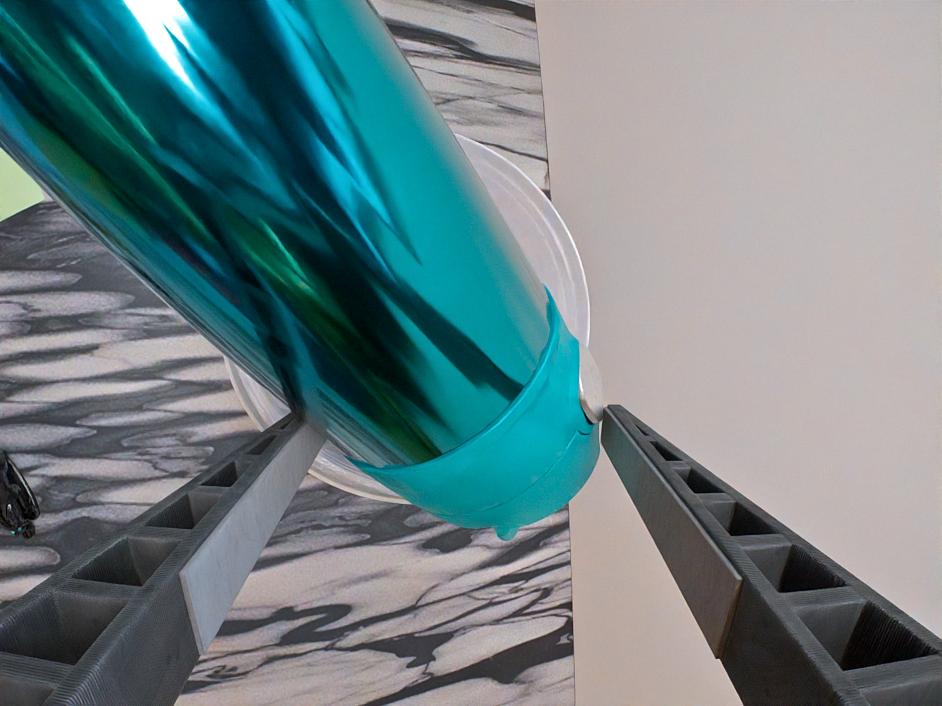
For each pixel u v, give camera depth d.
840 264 0.248
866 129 0.228
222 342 0.093
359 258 0.083
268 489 0.098
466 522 0.140
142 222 0.072
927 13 0.192
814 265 0.262
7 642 0.050
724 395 0.322
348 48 0.074
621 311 0.416
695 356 0.344
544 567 0.473
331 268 0.082
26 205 0.323
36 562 0.309
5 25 0.050
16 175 0.320
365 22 0.078
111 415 0.341
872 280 0.232
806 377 0.268
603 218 0.434
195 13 0.058
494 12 0.506
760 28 0.280
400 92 0.083
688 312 0.349
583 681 0.462
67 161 0.064
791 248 0.275
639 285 0.395
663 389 0.373
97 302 0.342
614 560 0.424
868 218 0.232
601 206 0.436
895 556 0.220
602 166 0.433
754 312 0.300
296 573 0.384
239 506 0.084
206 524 0.077
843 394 0.248
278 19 0.065
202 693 0.346
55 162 0.065
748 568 0.069
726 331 0.320
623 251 0.411
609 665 0.427
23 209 0.322
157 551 0.073
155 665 0.058
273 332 0.087
